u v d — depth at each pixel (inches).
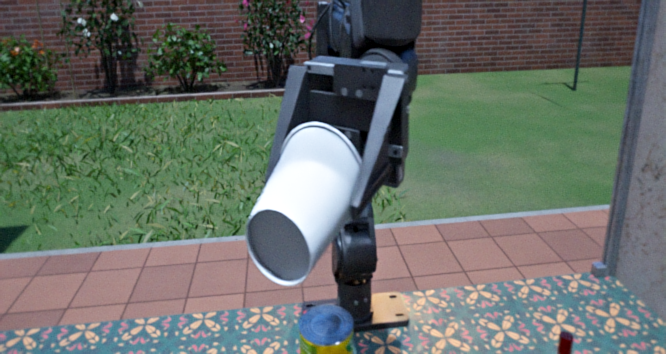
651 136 31.31
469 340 29.73
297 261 13.08
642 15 30.72
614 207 34.12
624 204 33.86
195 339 30.34
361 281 30.79
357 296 30.29
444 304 33.00
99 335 30.80
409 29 18.22
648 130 31.55
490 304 32.86
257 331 30.93
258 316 32.28
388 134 16.04
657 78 30.60
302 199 12.72
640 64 31.10
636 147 32.70
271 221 12.88
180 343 30.03
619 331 30.05
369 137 14.76
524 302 32.95
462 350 28.96
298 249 12.89
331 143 14.40
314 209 12.80
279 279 13.46
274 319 31.97
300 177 13.20
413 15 18.13
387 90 15.10
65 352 29.43
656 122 30.84
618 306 32.27
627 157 32.85
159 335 30.72
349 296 30.35
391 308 32.02
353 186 14.52
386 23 18.07
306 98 17.08
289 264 13.24
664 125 30.19
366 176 14.33
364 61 16.22
